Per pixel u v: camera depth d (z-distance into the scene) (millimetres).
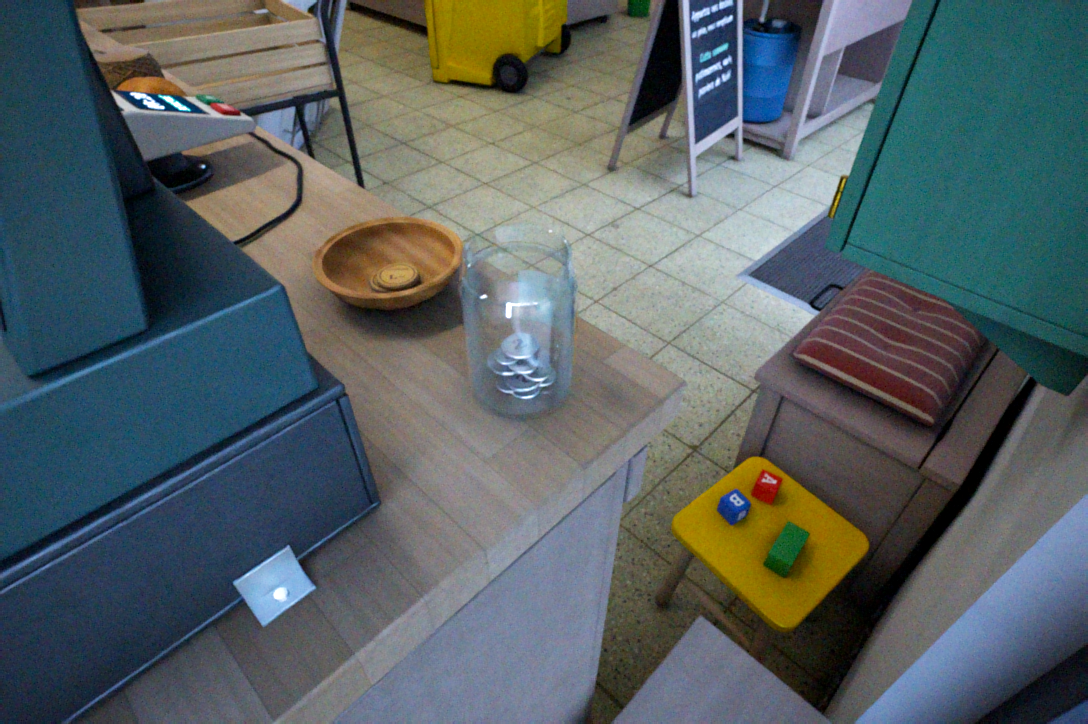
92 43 1030
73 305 209
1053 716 428
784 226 2447
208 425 262
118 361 222
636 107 2622
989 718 534
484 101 3399
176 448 256
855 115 3347
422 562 347
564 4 3777
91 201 198
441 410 432
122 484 246
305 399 292
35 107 178
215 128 656
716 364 1838
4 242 188
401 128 3103
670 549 1381
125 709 290
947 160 470
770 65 2803
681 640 784
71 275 204
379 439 412
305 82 1762
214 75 1611
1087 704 404
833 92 3348
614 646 1221
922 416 1039
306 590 331
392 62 3875
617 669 1188
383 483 386
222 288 252
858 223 541
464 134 3059
